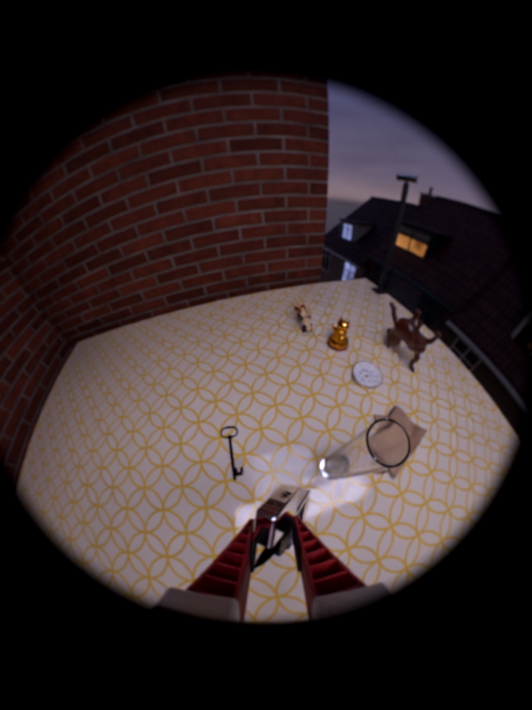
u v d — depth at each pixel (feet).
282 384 1.672
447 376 1.424
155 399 1.663
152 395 1.699
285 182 1.847
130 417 1.524
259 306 2.620
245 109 1.075
